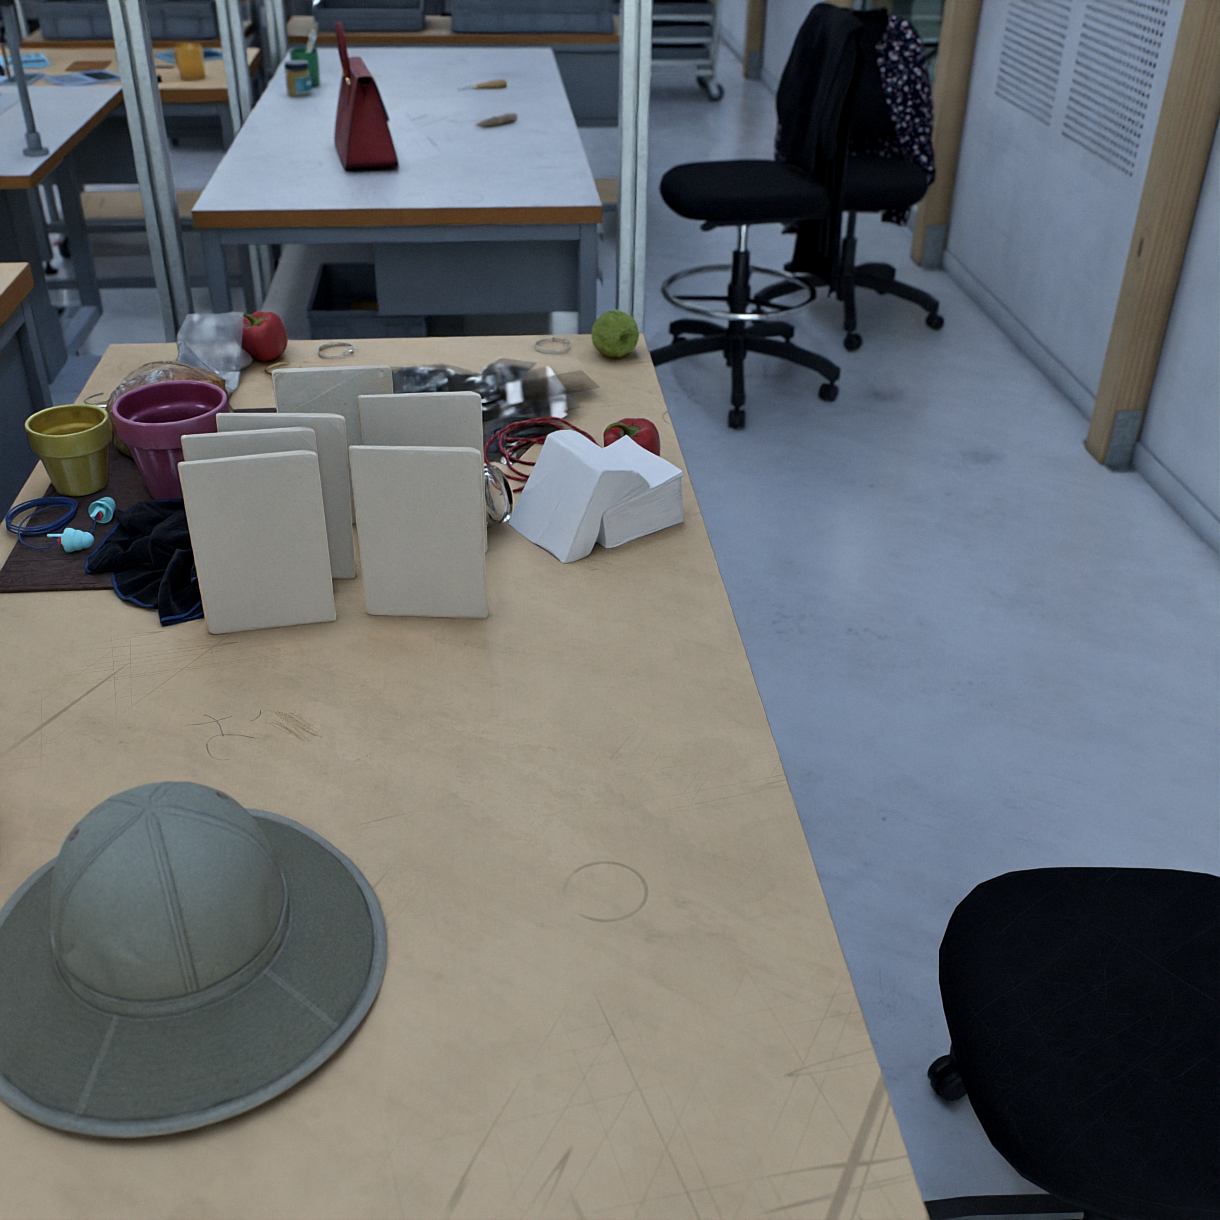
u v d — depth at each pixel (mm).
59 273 4865
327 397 1611
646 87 2764
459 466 1419
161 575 1573
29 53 4425
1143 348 3451
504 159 3314
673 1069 997
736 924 1123
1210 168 3195
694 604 1554
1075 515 3380
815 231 3979
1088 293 3864
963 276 4832
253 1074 963
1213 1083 1316
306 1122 953
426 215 2950
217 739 1326
